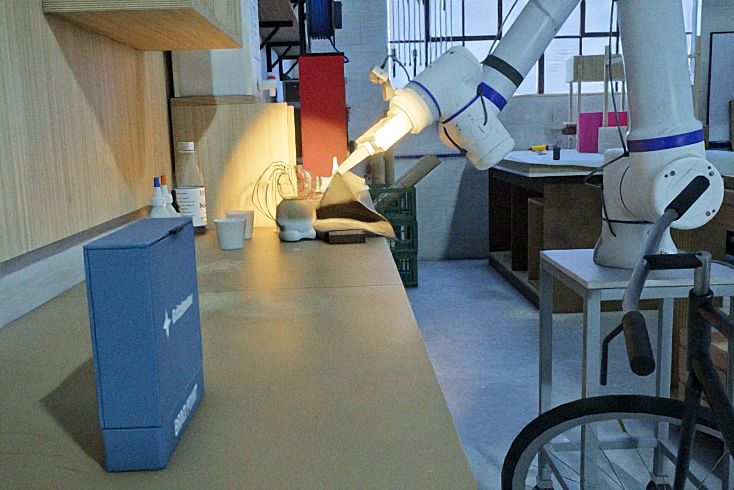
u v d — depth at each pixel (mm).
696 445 2525
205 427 549
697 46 4339
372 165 5807
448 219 6167
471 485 448
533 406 2919
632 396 1303
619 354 3534
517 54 1655
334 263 1206
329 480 460
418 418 553
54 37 1011
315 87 2738
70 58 1068
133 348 466
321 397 603
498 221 5890
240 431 540
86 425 560
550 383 2077
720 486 2239
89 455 507
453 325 4142
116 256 456
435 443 509
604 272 1722
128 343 465
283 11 2980
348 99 5982
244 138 1658
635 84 1566
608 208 1792
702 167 1539
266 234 1573
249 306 927
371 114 6007
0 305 866
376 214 1535
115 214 1249
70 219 1046
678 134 1534
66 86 1049
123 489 457
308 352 727
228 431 541
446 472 466
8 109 865
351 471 471
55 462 498
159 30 1175
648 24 1515
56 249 1037
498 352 3625
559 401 2963
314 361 698
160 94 1583
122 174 1295
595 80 5534
